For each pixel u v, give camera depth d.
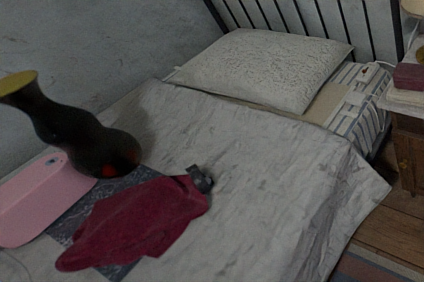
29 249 0.699
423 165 0.960
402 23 1.056
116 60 1.146
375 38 1.159
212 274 0.622
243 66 0.989
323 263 0.807
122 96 1.188
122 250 0.648
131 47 1.184
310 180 0.764
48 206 0.724
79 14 1.024
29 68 0.940
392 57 1.196
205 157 0.861
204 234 0.689
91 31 1.062
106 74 1.126
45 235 0.722
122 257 0.640
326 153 0.814
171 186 0.768
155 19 1.245
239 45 1.083
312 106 0.989
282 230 0.680
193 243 0.676
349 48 1.121
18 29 0.904
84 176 0.789
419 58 0.895
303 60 0.999
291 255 0.674
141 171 0.840
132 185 0.807
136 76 1.220
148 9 1.214
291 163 0.801
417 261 1.091
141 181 0.814
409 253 1.114
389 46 1.160
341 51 1.087
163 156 0.878
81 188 0.781
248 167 0.820
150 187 0.754
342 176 0.844
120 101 1.087
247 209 0.725
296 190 0.746
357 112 0.970
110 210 0.722
